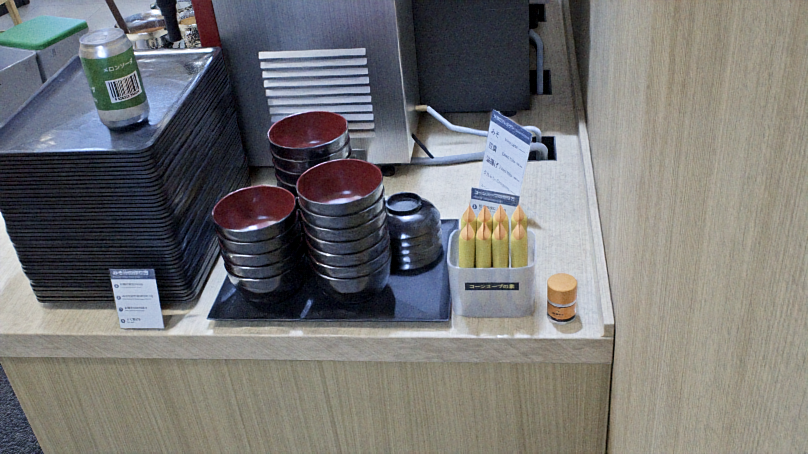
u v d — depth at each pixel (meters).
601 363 1.091
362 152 1.409
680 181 0.614
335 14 1.281
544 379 1.119
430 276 1.195
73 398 1.240
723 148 0.481
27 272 1.177
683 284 0.606
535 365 1.106
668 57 0.659
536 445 1.192
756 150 0.414
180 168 1.135
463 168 1.445
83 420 1.265
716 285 0.502
